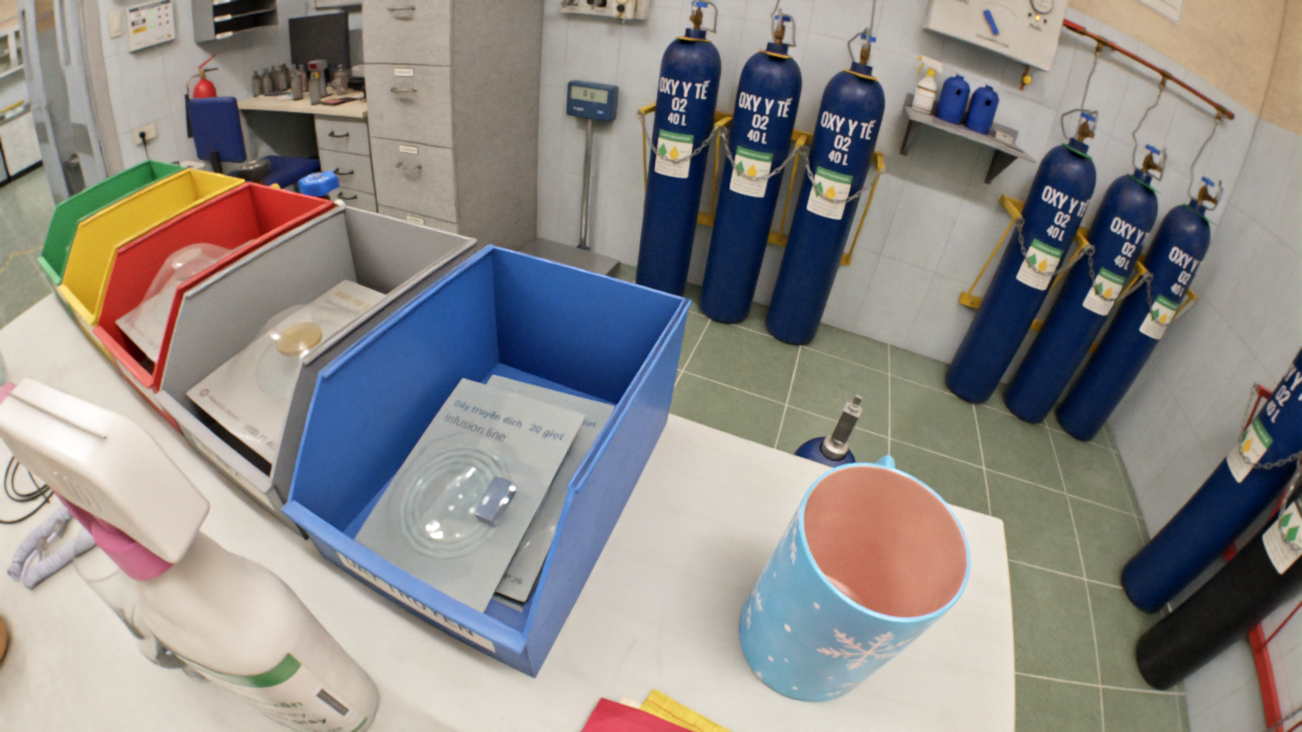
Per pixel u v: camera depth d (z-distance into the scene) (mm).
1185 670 808
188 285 329
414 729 227
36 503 247
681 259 2171
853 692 270
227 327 362
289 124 2609
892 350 2209
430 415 394
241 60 2112
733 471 413
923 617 194
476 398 390
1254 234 1080
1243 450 849
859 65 1535
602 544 336
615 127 2187
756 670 276
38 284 1857
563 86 2161
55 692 149
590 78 2100
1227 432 1110
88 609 207
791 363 2049
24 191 3126
